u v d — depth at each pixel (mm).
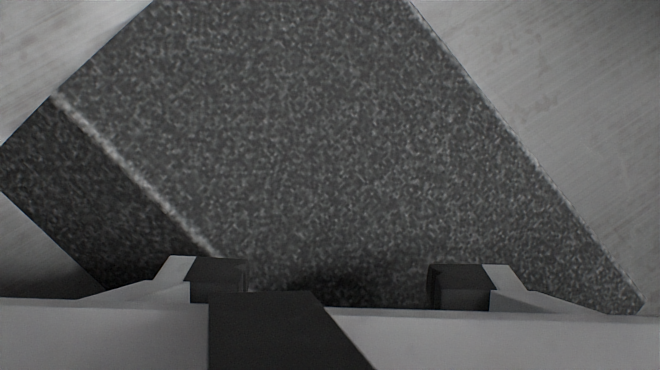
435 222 175
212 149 159
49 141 157
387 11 166
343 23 164
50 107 152
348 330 84
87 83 151
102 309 88
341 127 166
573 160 212
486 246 179
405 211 173
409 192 172
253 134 161
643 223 221
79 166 159
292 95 163
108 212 164
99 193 162
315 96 164
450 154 174
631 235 220
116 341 80
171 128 156
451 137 174
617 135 215
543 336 83
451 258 177
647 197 221
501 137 177
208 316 79
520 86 205
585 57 210
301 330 72
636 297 193
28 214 173
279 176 164
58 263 177
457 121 174
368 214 170
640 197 220
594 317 91
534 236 183
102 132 153
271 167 163
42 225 174
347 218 169
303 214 166
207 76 157
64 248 176
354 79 166
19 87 171
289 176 164
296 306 85
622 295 192
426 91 171
